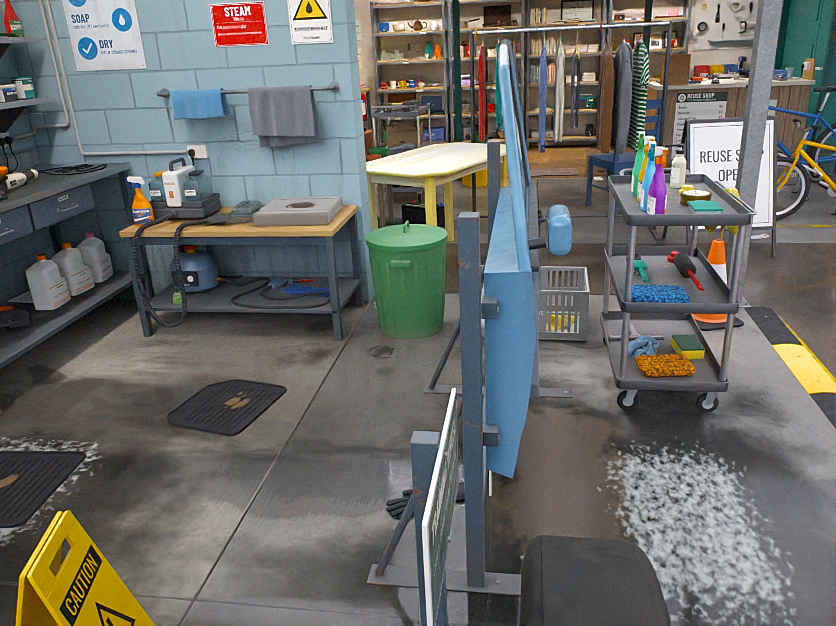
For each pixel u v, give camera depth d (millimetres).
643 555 885
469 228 1618
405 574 2081
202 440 2853
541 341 3605
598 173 7503
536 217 2176
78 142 4101
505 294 1758
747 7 8651
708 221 2520
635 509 2318
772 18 3392
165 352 3695
